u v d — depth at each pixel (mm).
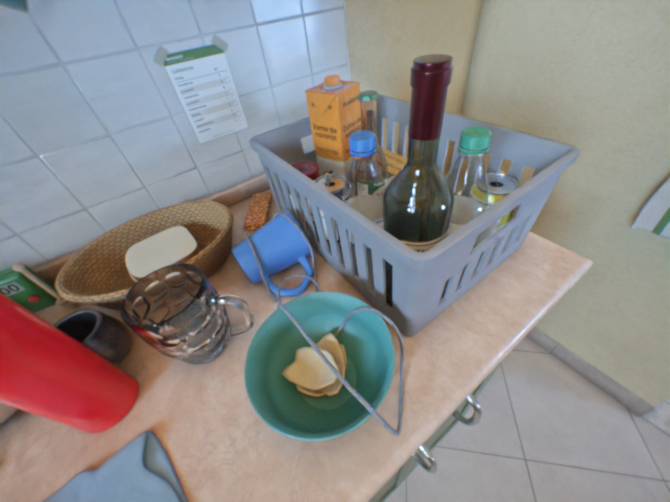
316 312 369
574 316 1045
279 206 565
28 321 251
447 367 346
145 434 317
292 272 485
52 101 416
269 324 335
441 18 753
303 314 365
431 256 251
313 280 444
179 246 485
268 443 308
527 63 793
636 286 838
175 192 583
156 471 297
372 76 720
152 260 465
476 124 444
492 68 870
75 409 293
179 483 289
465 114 1012
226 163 613
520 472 947
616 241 825
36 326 257
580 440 991
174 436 323
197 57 489
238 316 432
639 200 739
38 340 255
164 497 278
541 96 803
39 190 458
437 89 217
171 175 562
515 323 377
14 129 409
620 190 761
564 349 1144
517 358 1211
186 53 477
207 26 476
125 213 549
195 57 487
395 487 829
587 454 962
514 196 300
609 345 991
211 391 355
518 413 1067
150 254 477
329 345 354
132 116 479
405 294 311
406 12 684
